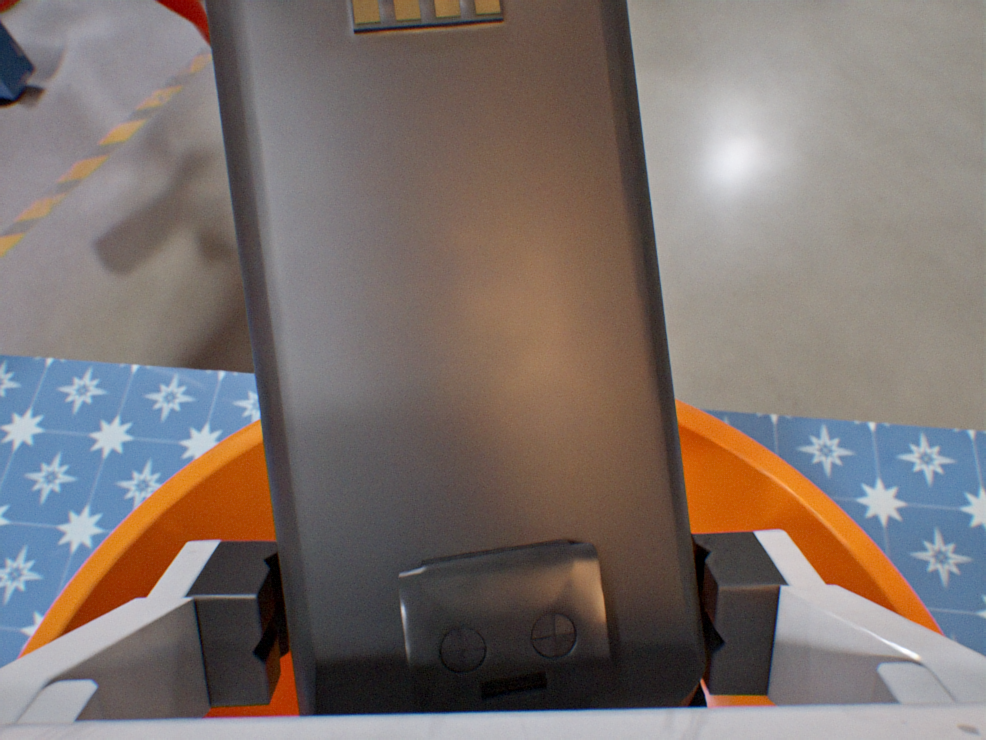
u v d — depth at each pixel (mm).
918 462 499
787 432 510
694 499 251
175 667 97
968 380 1401
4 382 545
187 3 1156
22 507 504
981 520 481
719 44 1791
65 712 77
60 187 1664
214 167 1676
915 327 1452
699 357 1438
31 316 1523
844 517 208
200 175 1667
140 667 93
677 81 1744
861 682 91
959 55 1753
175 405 533
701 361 1435
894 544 476
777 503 219
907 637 88
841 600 96
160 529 218
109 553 210
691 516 261
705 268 1524
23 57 1709
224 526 241
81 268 1570
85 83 1799
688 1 1857
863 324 1458
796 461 502
